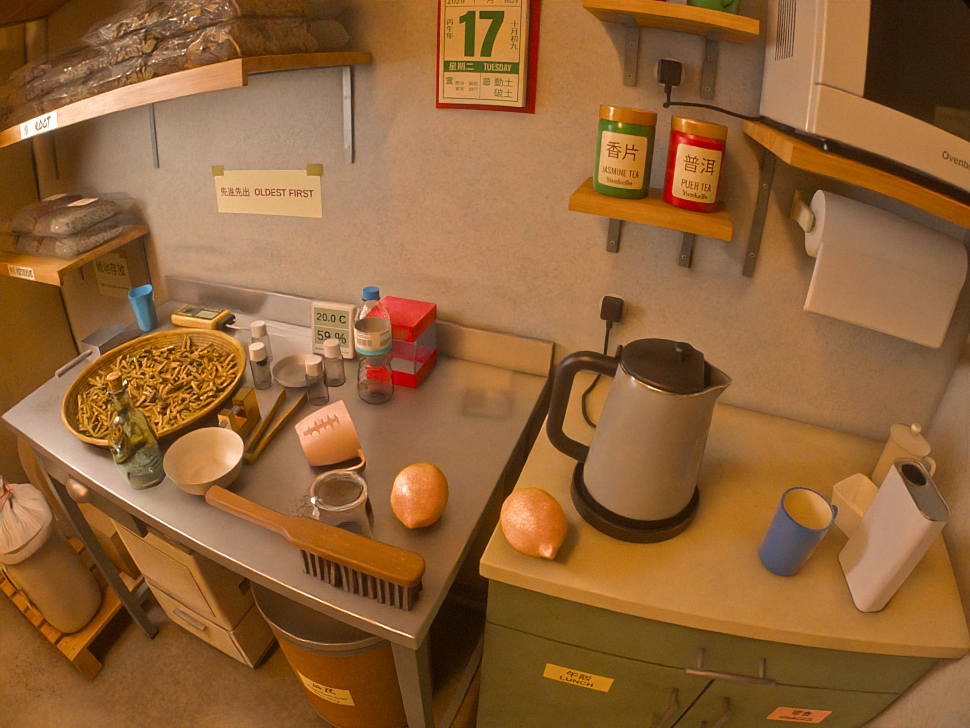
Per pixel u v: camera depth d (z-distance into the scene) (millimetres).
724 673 600
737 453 813
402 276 1035
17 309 1360
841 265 617
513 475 1112
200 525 676
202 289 1225
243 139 986
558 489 745
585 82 735
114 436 788
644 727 807
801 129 408
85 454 772
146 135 1060
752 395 906
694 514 703
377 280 1060
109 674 1183
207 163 1047
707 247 806
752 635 554
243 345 1095
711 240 798
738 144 701
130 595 1228
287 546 662
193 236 1171
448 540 688
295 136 947
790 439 843
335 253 1060
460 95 789
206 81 581
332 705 1080
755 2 567
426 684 740
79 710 1049
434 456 826
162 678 1219
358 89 858
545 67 742
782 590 582
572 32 697
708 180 647
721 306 847
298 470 785
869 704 601
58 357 1585
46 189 1305
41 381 1522
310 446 748
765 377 879
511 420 908
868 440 839
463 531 702
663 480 621
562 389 673
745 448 823
